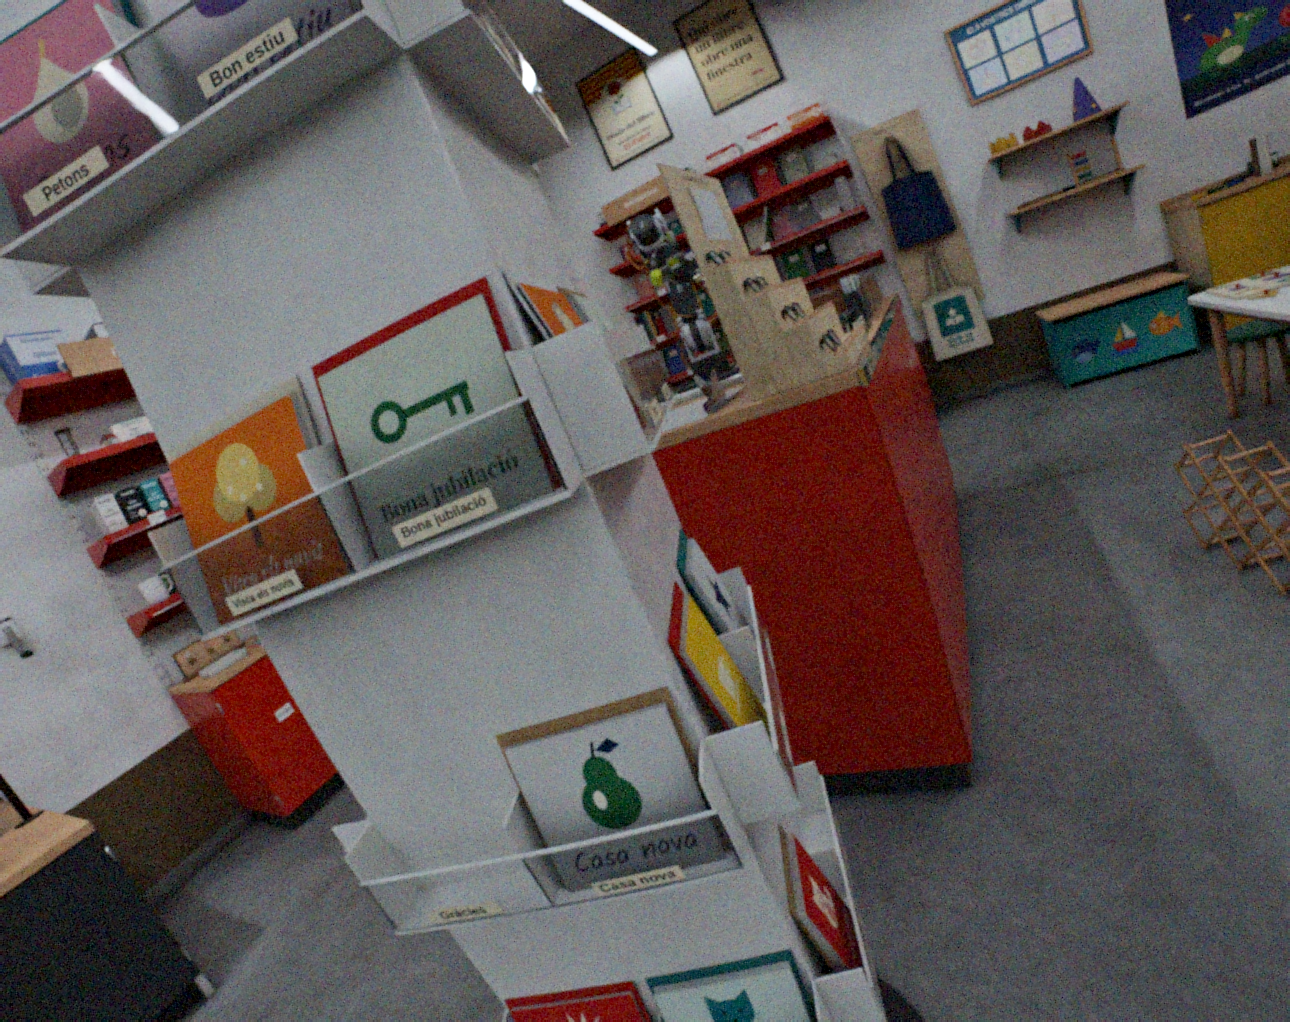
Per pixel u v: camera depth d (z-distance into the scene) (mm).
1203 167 2991
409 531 371
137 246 392
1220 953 755
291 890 1732
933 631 1108
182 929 1729
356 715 469
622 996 517
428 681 453
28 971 1175
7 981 1153
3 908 1166
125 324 407
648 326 4497
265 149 368
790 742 1331
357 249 380
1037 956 835
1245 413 2137
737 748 443
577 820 446
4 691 1743
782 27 3604
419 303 386
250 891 1799
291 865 1868
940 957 895
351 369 392
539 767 448
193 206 382
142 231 389
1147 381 2900
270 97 331
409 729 467
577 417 394
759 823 526
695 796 429
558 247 621
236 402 414
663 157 4230
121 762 1947
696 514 1226
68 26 347
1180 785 979
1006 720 1326
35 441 1958
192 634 2276
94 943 1257
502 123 513
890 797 1273
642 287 4566
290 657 462
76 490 2024
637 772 436
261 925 1614
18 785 1719
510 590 428
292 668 465
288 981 1368
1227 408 2240
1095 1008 751
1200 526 1634
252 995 1365
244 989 1394
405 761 475
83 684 1914
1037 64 3127
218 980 1458
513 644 438
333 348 398
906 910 1000
